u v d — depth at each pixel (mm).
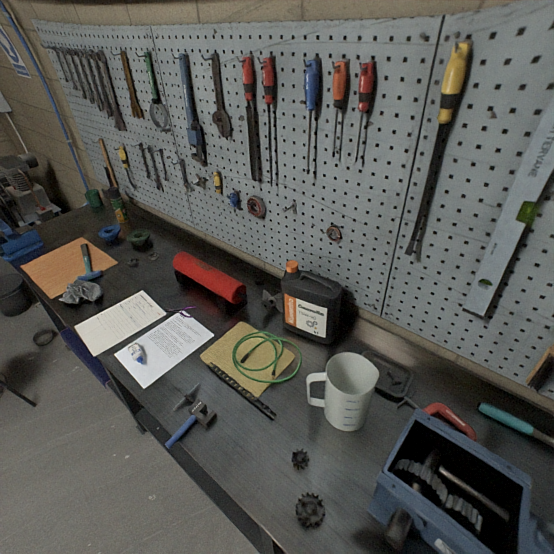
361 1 746
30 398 2141
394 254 1013
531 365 890
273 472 906
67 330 2333
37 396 2149
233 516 1439
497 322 893
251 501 855
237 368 1153
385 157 868
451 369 1081
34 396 2151
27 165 2434
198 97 1205
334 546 776
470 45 646
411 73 734
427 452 822
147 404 1080
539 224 719
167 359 1212
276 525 812
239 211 1380
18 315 2745
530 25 596
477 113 693
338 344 1226
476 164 741
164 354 1230
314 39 834
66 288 1469
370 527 800
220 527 1563
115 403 2088
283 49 901
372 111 832
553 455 913
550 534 669
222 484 889
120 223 2003
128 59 1394
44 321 2676
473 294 850
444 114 701
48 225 2032
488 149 712
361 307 1197
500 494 765
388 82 774
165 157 1540
